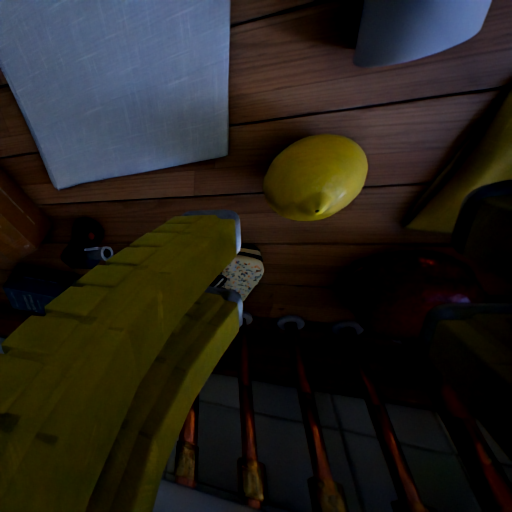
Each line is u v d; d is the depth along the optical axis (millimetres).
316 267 323
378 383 361
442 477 297
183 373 73
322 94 214
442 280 242
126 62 230
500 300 286
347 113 218
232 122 245
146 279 61
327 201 191
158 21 206
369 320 284
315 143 200
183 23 203
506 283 273
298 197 203
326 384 375
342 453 330
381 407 297
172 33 209
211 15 196
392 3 149
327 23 188
